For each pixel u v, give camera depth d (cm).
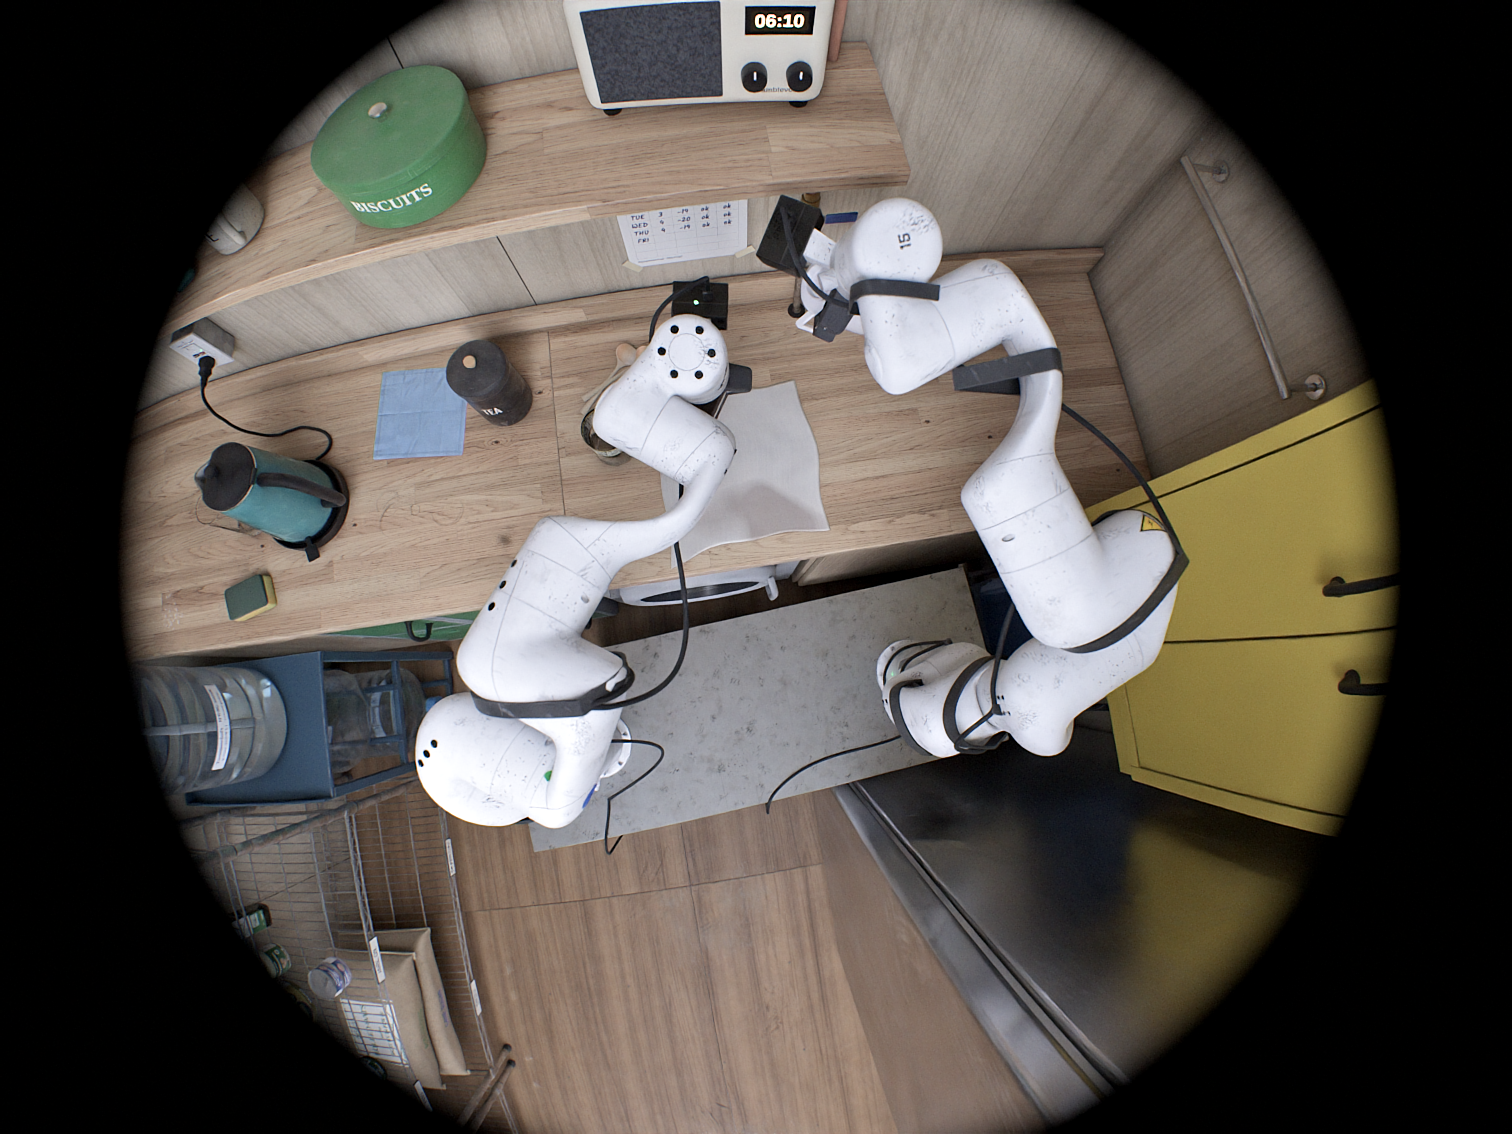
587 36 45.9
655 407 52.0
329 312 90.3
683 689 107.3
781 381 107.9
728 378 64.1
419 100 48.6
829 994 171.2
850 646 109.5
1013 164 83.5
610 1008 168.4
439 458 103.6
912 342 44.3
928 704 68.3
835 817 124.8
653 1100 163.3
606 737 47.5
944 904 65.8
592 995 168.9
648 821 103.3
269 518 86.8
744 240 94.5
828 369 108.6
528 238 85.0
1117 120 74.2
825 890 176.8
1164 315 95.9
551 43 54.5
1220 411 87.7
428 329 100.4
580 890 174.5
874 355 46.4
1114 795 88.2
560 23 52.2
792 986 171.4
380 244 53.8
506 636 44.1
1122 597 42.4
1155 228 92.7
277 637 97.3
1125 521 45.1
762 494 104.2
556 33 53.4
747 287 105.3
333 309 89.8
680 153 56.3
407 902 171.4
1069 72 65.4
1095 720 138.7
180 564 98.6
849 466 105.6
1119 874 62.1
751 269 102.9
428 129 48.0
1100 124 75.2
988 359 110.1
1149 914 52.0
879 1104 164.9
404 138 47.8
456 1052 143.3
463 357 91.5
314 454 103.1
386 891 156.4
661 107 57.4
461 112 48.7
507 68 56.3
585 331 108.5
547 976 169.4
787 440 106.0
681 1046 167.0
